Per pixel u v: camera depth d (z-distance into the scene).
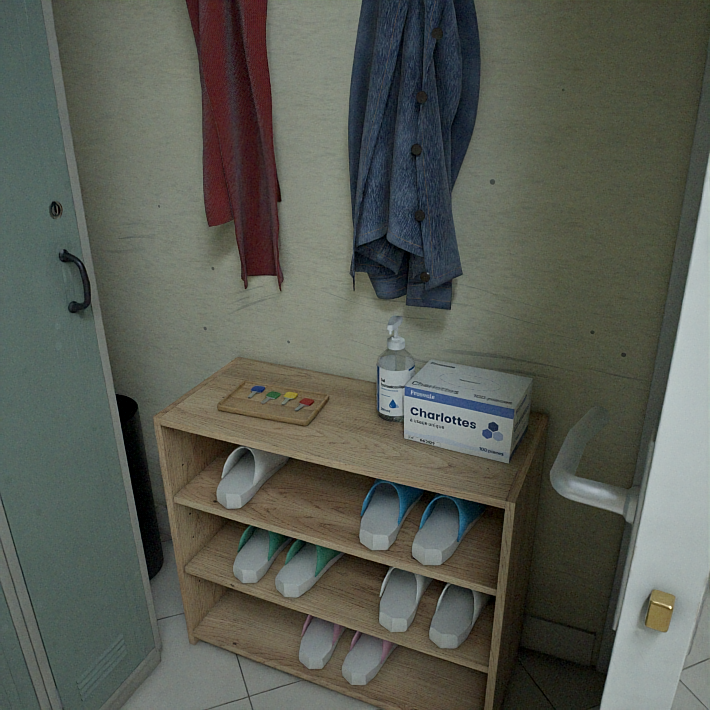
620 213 1.156
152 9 1.372
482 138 1.204
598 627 1.498
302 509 1.399
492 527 1.337
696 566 0.367
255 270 1.499
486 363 1.368
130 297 1.700
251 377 1.523
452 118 1.123
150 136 1.493
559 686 1.494
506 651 1.343
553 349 1.298
